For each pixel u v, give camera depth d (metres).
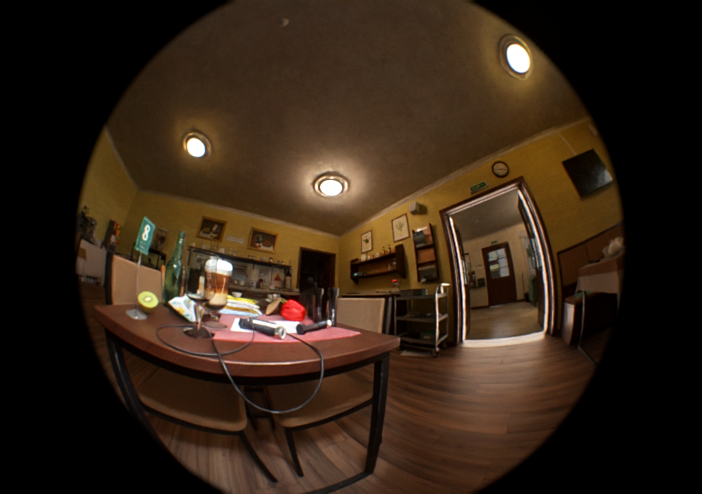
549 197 0.652
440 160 1.785
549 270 0.686
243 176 2.052
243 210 3.089
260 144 1.531
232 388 0.267
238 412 0.167
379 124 1.387
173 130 0.626
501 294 3.386
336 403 0.332
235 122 1.085
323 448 0.267
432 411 0.485
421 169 2.032
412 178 2.254
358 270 3.664
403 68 0.666
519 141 0.863
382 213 3.344
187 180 1.678
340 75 0.807
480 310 3.535
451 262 1.908
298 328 0.343
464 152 1.522
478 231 4.030
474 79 0.477
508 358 0.658
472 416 0.280
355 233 4.112
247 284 2.869
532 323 0.989
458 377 0.787
